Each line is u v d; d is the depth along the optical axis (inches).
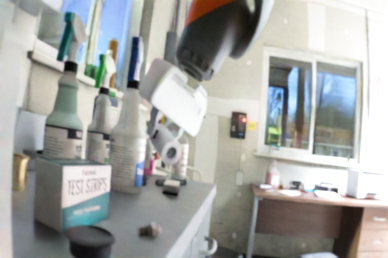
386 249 77.11
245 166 115.89
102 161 31.30
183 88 22.32
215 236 116.32
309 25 113.97
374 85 106.67
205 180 118.53
